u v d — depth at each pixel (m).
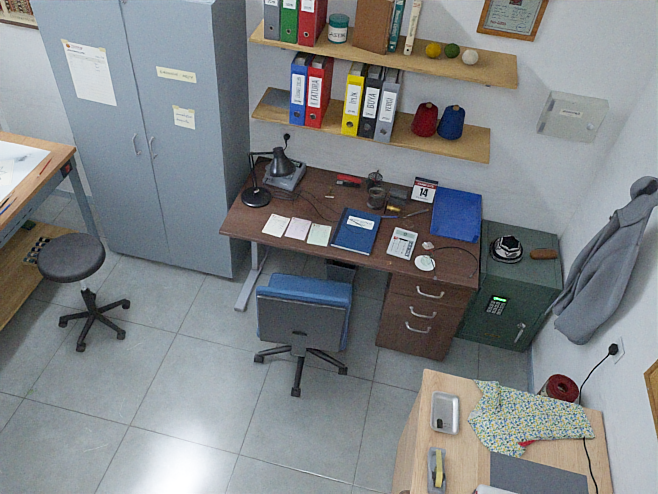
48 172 2.850
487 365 3.235
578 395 2.331
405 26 2.529
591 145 2.736
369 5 2.288
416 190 3.042
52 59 2.596
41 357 3.061
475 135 2.736
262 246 3.546
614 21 2.315
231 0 2.424
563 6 2.318
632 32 2.329
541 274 2.929
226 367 3.099
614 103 2.560
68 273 2.702
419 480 1.942
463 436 2.069
